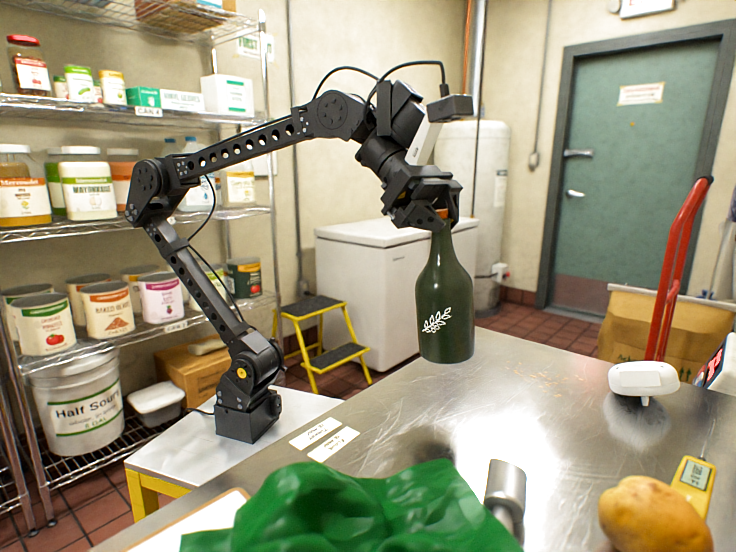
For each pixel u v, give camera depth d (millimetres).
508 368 756
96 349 1687
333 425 591
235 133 2272
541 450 543
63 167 1416
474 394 673
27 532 1494
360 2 2766
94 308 1547
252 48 2258
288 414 924
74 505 1612
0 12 1515
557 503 459
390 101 568
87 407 1600
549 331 3269
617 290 1823
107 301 1554
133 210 801
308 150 2660
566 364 773
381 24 2944
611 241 3373
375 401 653
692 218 1388
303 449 544
